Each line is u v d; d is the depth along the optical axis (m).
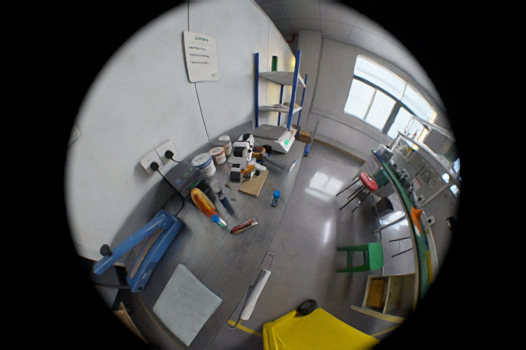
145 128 0.198
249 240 0.315
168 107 0.246
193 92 0.307
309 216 1.173
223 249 0.286
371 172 1.058
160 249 0.209
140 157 0.221
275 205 0.393
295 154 0.678
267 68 0.654
